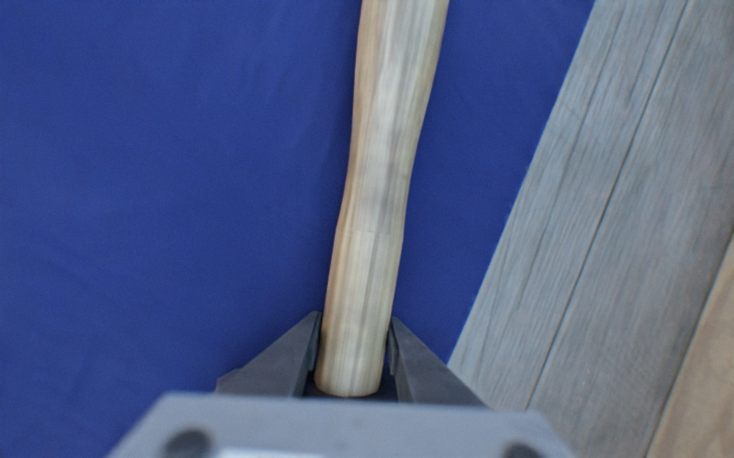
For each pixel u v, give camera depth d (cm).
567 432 23.6
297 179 14.7
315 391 13.4
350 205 13.2
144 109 12.5
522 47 17.9
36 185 11.7
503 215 18.9
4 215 11.5
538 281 20.7
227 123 13.5
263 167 14.2
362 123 13.0
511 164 18.6
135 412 13.8
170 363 14.0
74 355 12.8
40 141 11.6
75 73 11.7
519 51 17.8
